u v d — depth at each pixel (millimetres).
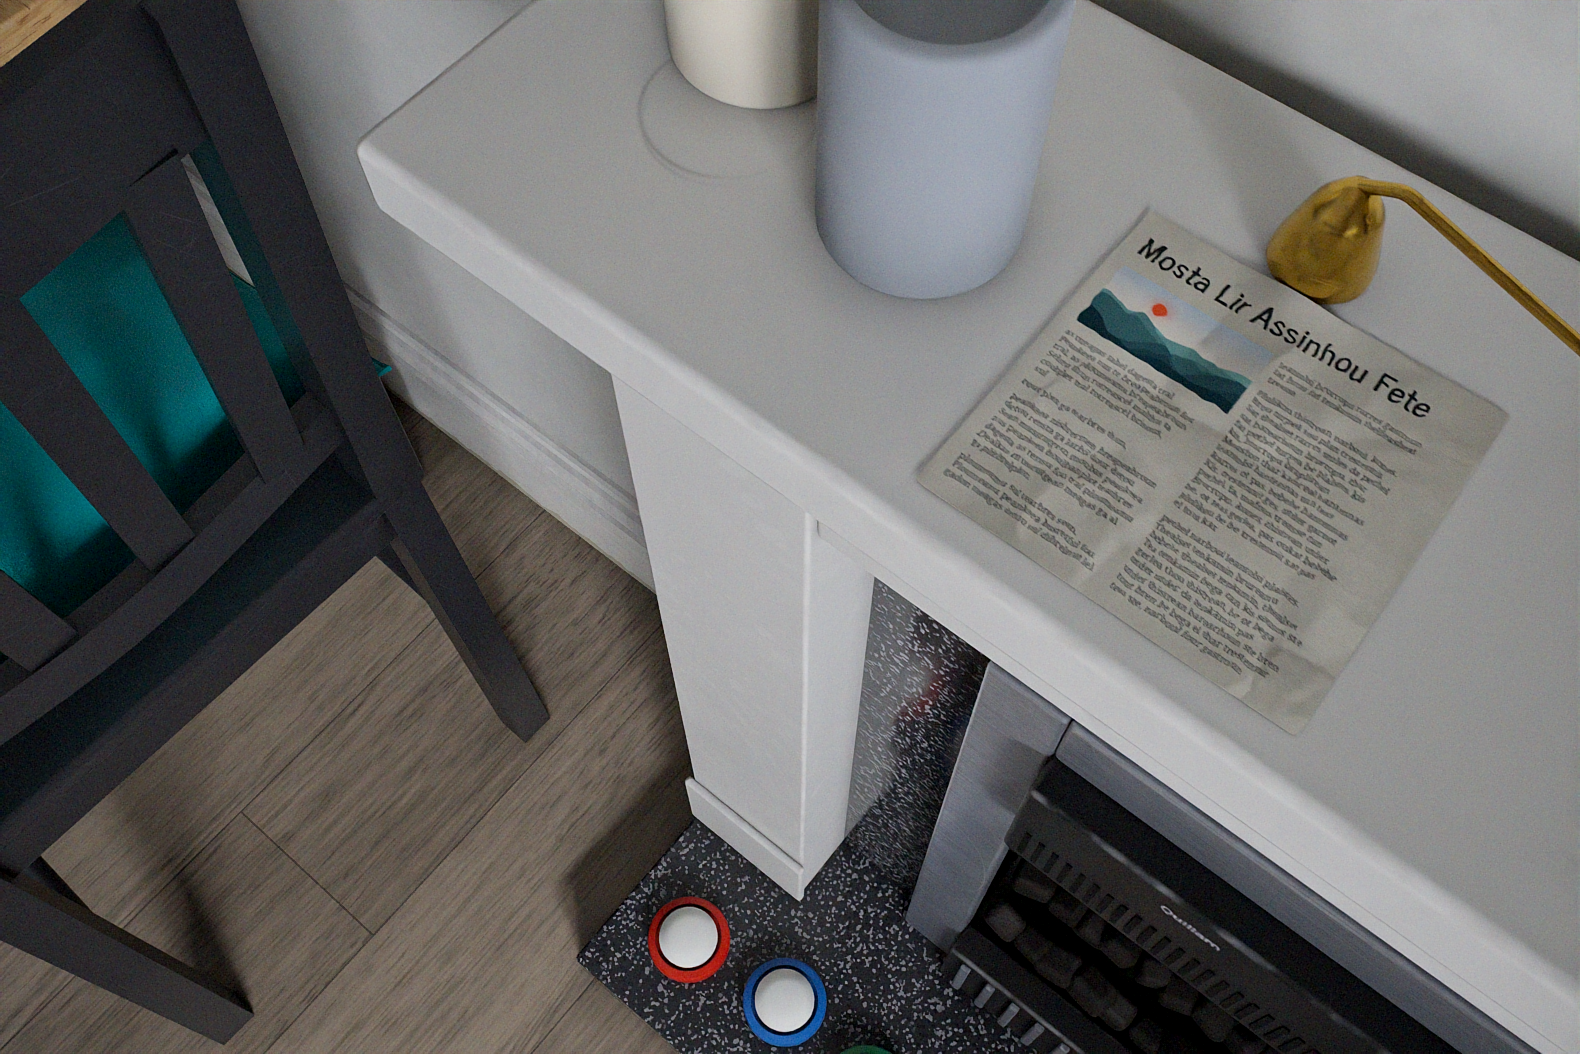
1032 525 404
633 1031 1253
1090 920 1119
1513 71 444
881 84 367
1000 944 1154
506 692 1289
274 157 670
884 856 1220
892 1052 1196
